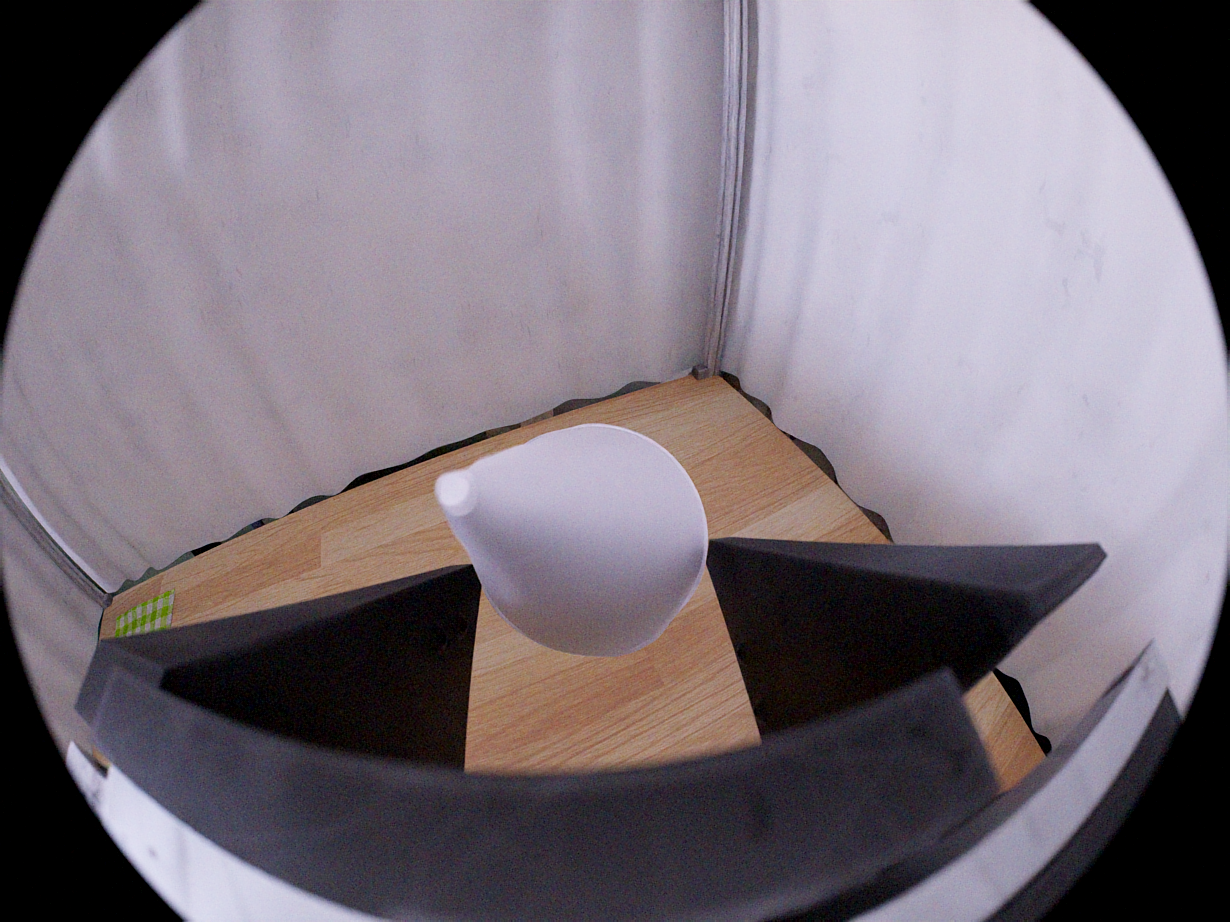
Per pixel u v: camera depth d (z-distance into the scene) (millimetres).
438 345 434
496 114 285
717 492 465
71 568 208
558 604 60
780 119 317
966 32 85
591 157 355
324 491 465
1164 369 79
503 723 295
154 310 203
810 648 55
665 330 555
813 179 332
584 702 310
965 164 174
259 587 367
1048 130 89
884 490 410
